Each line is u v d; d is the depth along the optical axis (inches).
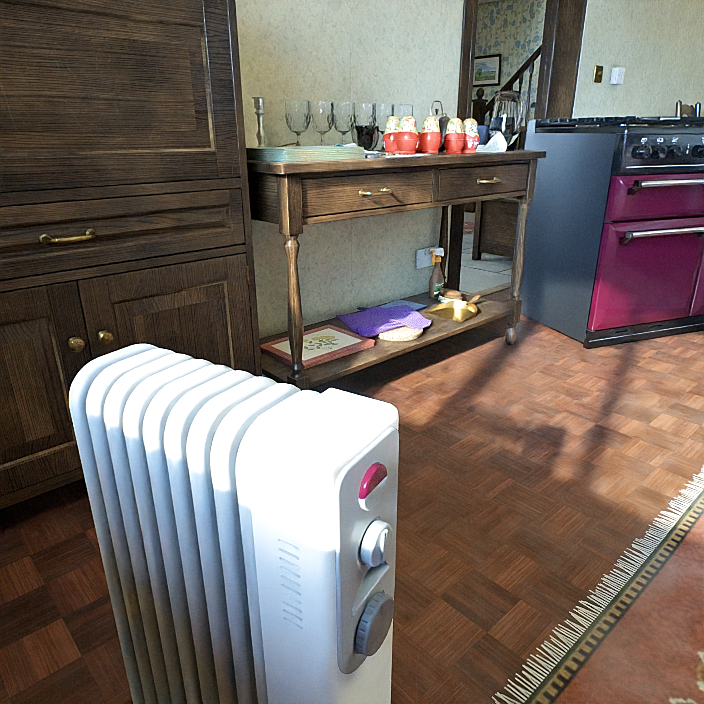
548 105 125.07
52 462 49.99
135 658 29.43
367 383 81.07
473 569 46.65
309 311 87.00
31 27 40.53
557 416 71.54
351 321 86.24
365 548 19.58
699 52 153.33
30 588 44.85
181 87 48.86
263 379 22.69
